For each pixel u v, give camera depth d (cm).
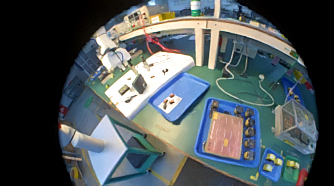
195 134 39.3
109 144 44.5
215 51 44.9
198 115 43.1
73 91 207.0
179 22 34.6
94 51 219.7
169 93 50.7
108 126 50.4
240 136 31.4
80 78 222.2
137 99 47.7
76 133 26.5
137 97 48.5
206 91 49.3
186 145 37.5
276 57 53.6
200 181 90.9
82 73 221.0
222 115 35.8
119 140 45.1
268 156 29.1
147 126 43.1
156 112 46.1
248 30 24.6
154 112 46.3
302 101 38.9
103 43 21.5
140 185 92.3
